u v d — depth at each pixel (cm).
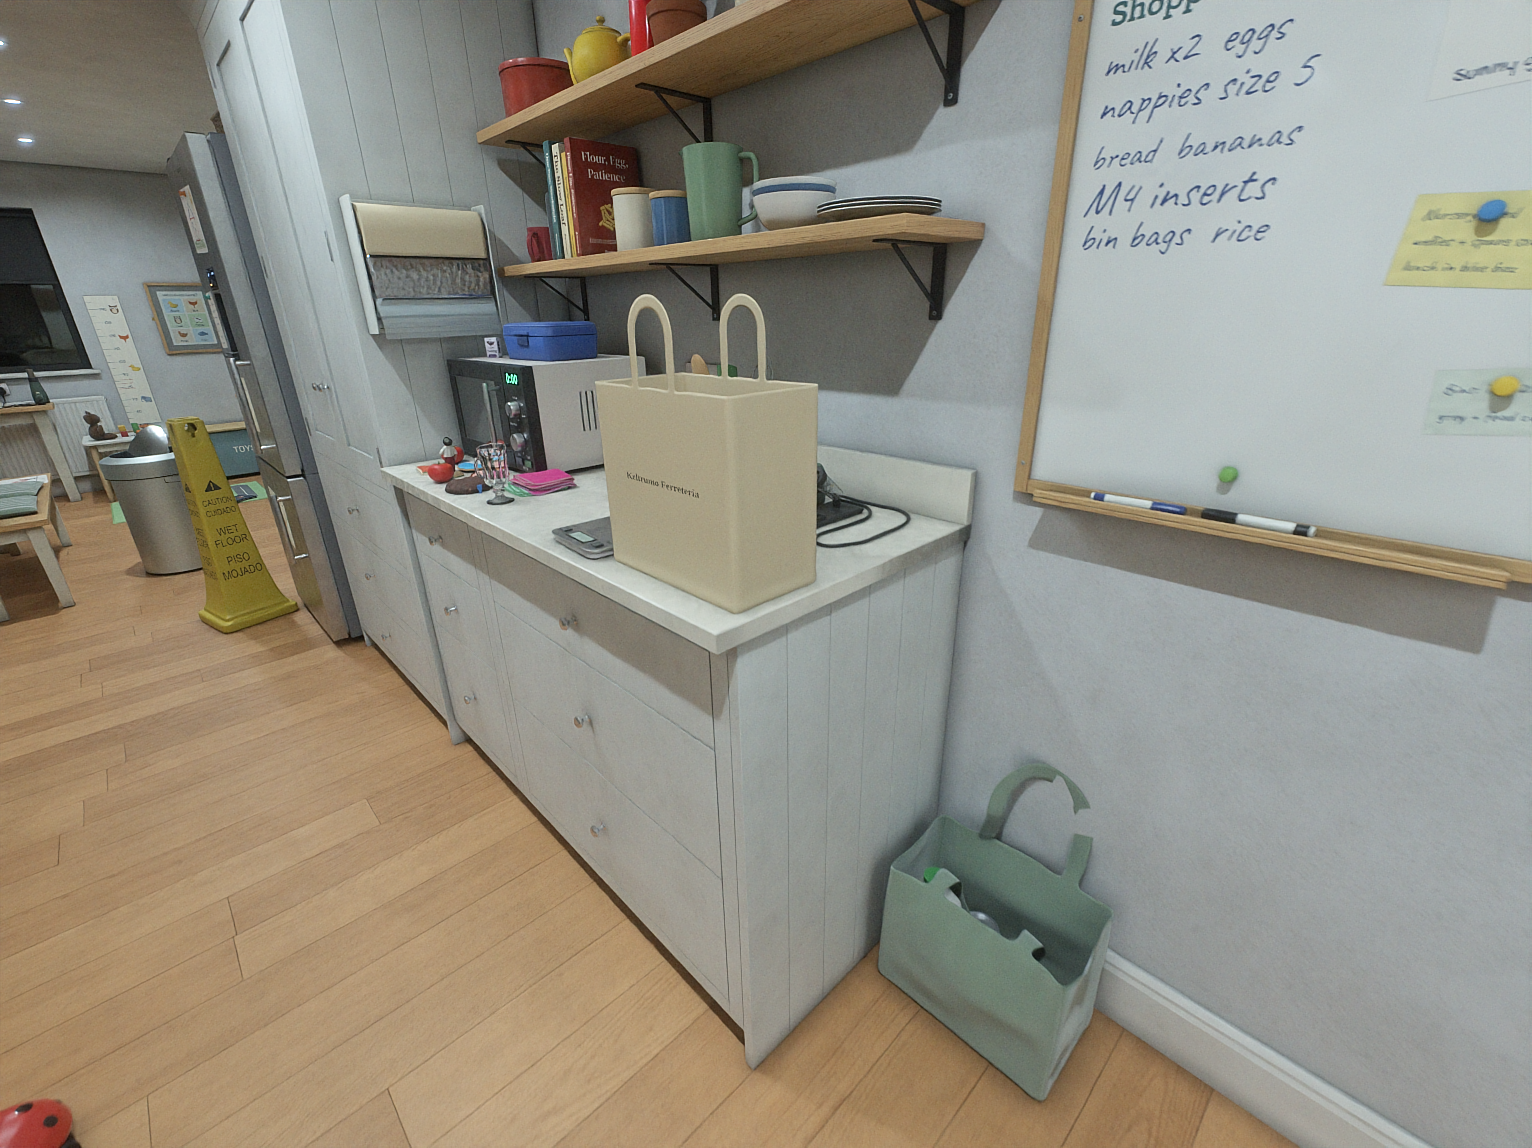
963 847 140.3
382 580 225.0
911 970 129.2
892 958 133.6
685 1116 114.9
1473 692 80.1
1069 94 91.6
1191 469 94.0
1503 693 78.2
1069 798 124.3
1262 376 85.4
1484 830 82.8
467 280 174.6
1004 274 106.6
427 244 166.4
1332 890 96.8
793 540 92.7
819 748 108.9
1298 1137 108.6
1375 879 92.6
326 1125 114.8
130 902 159.9
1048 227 98.1
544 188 190.0
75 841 179.1
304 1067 123.8
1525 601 74.9
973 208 107.3
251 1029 130.7
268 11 149.5
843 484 140.5
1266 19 76.2
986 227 106.6
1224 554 95.1
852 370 133.4
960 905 129.4
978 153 104.4
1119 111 88.6
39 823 185.9
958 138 106.0
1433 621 80.9
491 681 172.9
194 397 580.3
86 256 515.5
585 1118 115.0
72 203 503.7
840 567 103.8
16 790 199.2
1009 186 102.4
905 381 125.2
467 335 185.9
